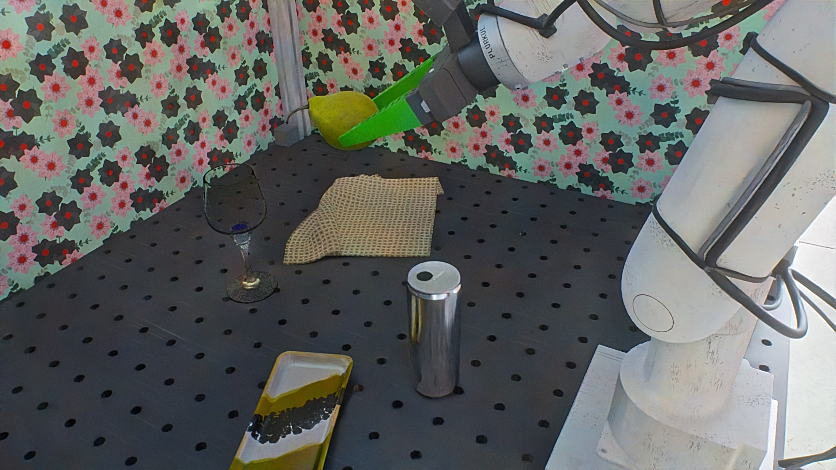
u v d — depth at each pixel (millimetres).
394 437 649
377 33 1136
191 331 801
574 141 1048
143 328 811
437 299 610
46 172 871
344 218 1031
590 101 999
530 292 853
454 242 965
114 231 1000
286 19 1182
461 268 906
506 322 801
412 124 578
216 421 673
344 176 1168
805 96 286
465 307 830
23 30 793
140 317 828
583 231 983
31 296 873
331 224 967
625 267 433
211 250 964
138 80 969
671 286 391
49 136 862
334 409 664
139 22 944
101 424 672
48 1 812
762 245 342
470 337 779
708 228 355
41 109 842
